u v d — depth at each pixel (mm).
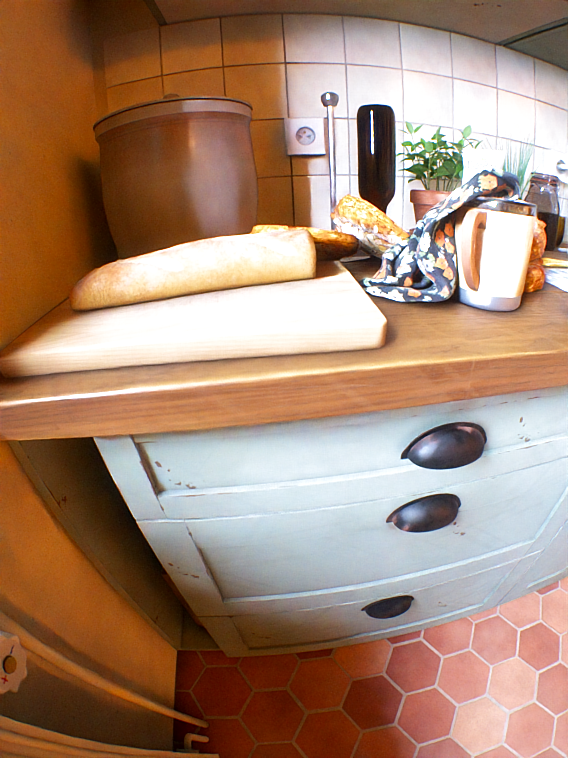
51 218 458
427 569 514
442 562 509
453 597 619
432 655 709
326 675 701
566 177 670
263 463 340
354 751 519
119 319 289
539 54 496
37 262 428
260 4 444
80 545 421
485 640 711
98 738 319
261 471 345
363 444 339
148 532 376
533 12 328
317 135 621
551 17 320
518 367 250
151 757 244
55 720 259
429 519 375
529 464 385
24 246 393
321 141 629
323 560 453
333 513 382
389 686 655
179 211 439
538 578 680
